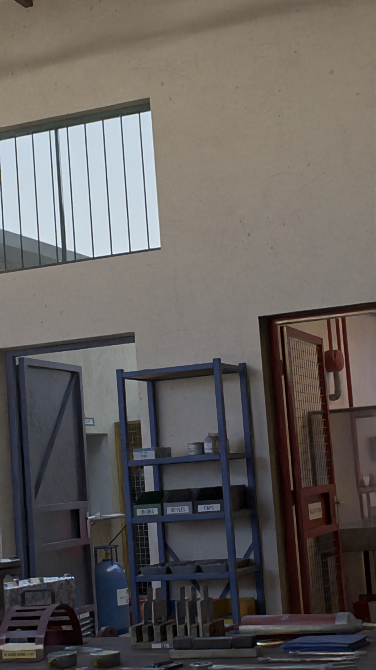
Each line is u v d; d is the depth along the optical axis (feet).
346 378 29.127
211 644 8.468
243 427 21.399
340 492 27.992
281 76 21.836
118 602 32.735
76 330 22.996
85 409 34.466
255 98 21.993
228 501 20.011
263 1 22.091
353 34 21.384
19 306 23.515
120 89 23.063
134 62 22.997
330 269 21.188
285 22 21.893
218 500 20.128
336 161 21.309
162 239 22.468
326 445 24.554
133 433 37.253
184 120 22.498
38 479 24.596
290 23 21.854
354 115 21.254
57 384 25.956
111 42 23.221
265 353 21.783
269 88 21.905
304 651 8.413
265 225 21.717
